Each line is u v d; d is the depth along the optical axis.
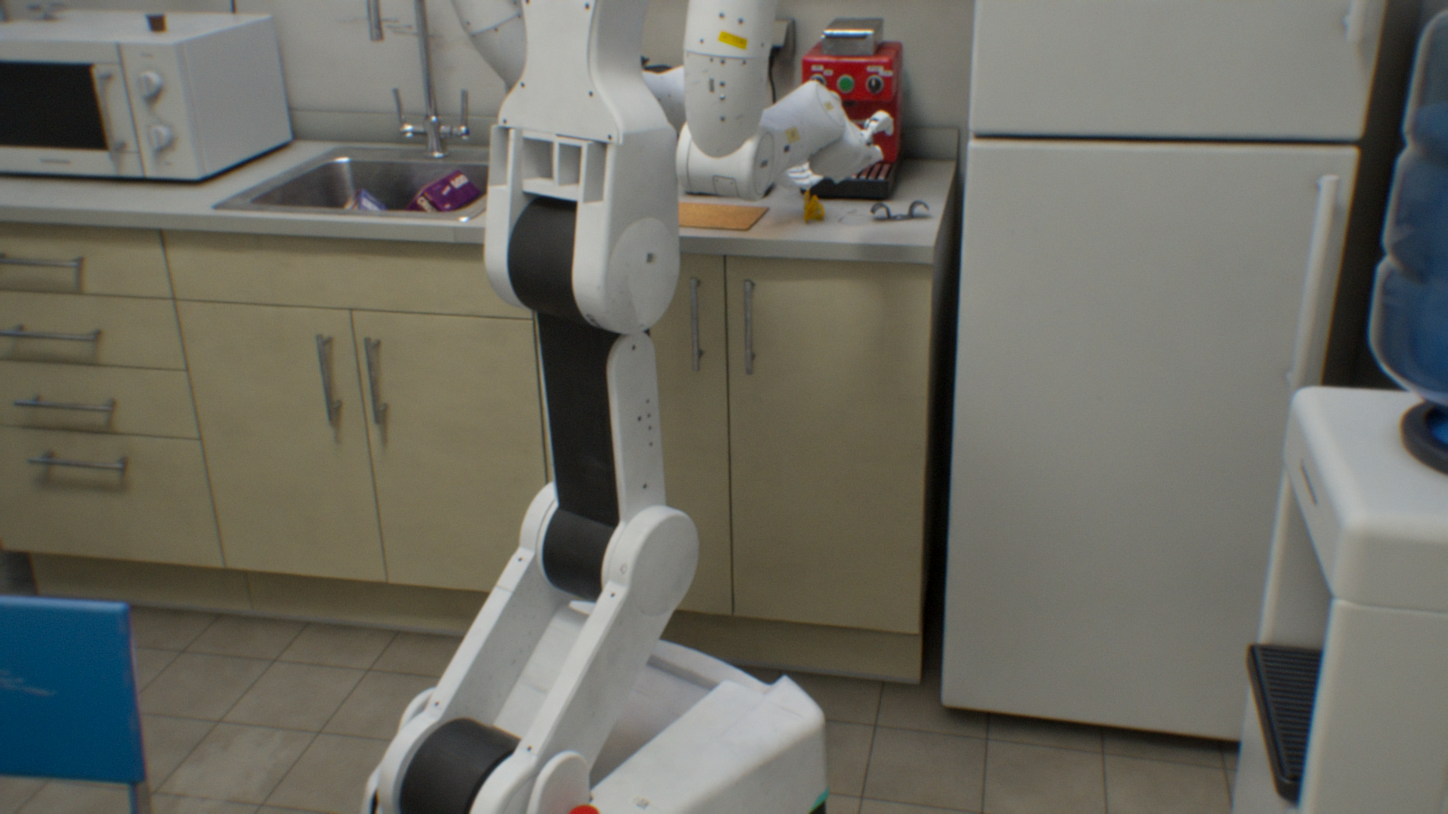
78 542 2.857
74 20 2.789
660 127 1.636
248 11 2.932
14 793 2.422
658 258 1.687
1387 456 1.288
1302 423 1.394
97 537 2.842
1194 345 2.145
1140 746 2.463
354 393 2.577
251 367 2.601
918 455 2.383
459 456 2.583
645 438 1.804
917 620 2.514
